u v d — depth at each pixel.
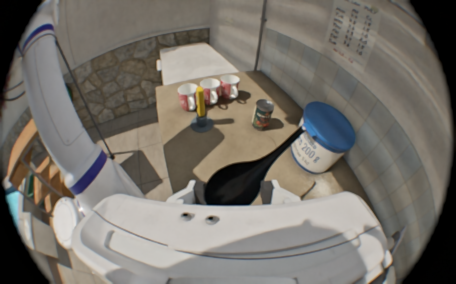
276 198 0.121
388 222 0.254
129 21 1.077
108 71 1.350
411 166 0.187
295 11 0.494
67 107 0.194
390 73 0.226
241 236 0.068
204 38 1.620
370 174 0.384
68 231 0.157
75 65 0.993
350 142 0.351
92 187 0.231
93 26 0.847
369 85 0.332
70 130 0.200
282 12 0.568
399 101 0.222
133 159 1.473
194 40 1.592
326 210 0.075
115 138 1.636
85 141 0.244
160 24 1.289
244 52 1.063
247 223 0.077
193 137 0.552
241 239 0.066
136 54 1.410
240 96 0.730
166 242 0.061
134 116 1.906
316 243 0.056
